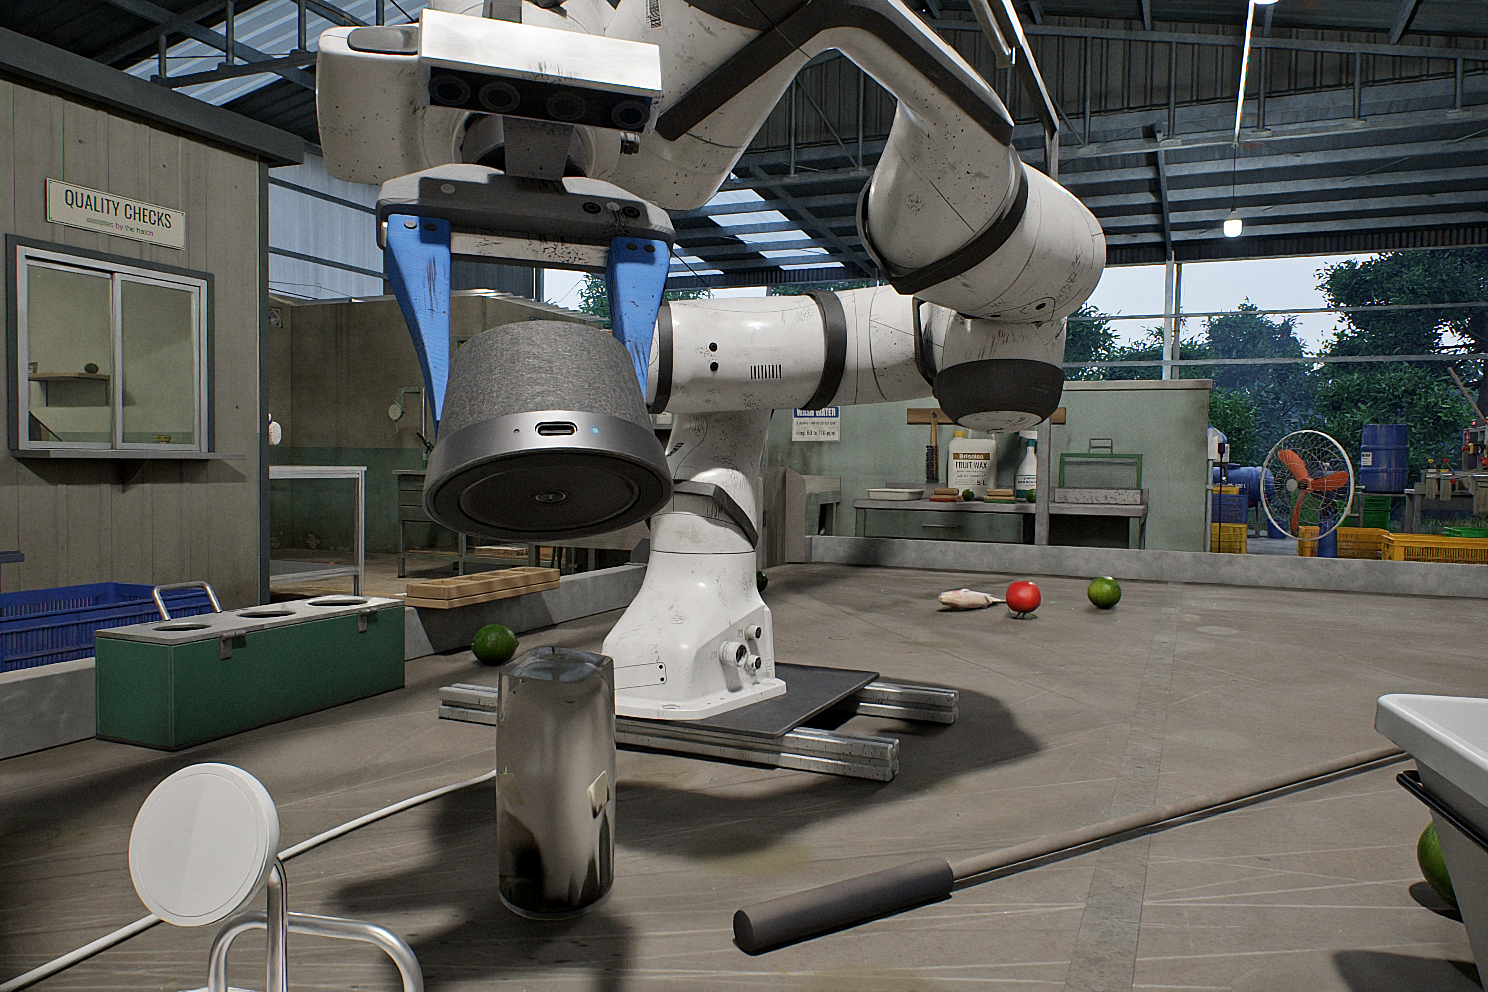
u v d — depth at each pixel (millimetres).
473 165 433
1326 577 2349
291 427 10881
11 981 523
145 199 4585
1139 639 1640
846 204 12621
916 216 663
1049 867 707
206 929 597
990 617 1852
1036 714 1139
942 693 1092
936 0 10283
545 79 388
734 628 1022
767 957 573
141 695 960
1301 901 658
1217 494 11545
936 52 574
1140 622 1818
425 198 411
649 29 517
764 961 569
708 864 703
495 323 10116
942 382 853
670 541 1043
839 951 581
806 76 11060
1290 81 9312
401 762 927
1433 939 607
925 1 10385
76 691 972
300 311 10788
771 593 2141
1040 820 800
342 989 532
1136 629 1740
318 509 10771
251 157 5096
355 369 10528
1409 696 522
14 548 4124
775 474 2680
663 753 967
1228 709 1175
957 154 624
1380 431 12101
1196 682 1320
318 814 790
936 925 616
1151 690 1265
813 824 784
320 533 10770
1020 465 3998
